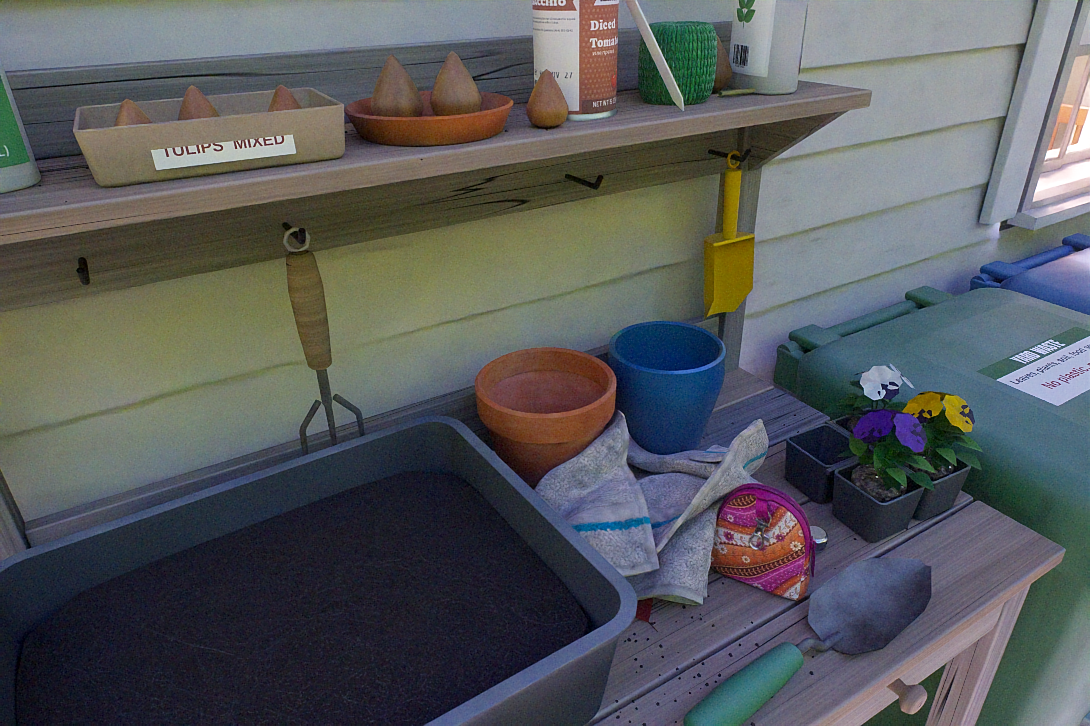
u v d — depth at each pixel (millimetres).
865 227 1199
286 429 794
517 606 584
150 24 594
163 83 578
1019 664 883
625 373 832
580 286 924
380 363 828
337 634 549
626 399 847
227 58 594
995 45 1172
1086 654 822
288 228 644
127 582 617
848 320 1270
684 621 662
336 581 595
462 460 736
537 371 850
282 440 795
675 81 700
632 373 824
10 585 579
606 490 730
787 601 680
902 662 619
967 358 969
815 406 1029
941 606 671
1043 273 1253
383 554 621
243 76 605
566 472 735
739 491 669
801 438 827
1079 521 755
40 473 684
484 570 612
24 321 631
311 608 572
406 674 525
